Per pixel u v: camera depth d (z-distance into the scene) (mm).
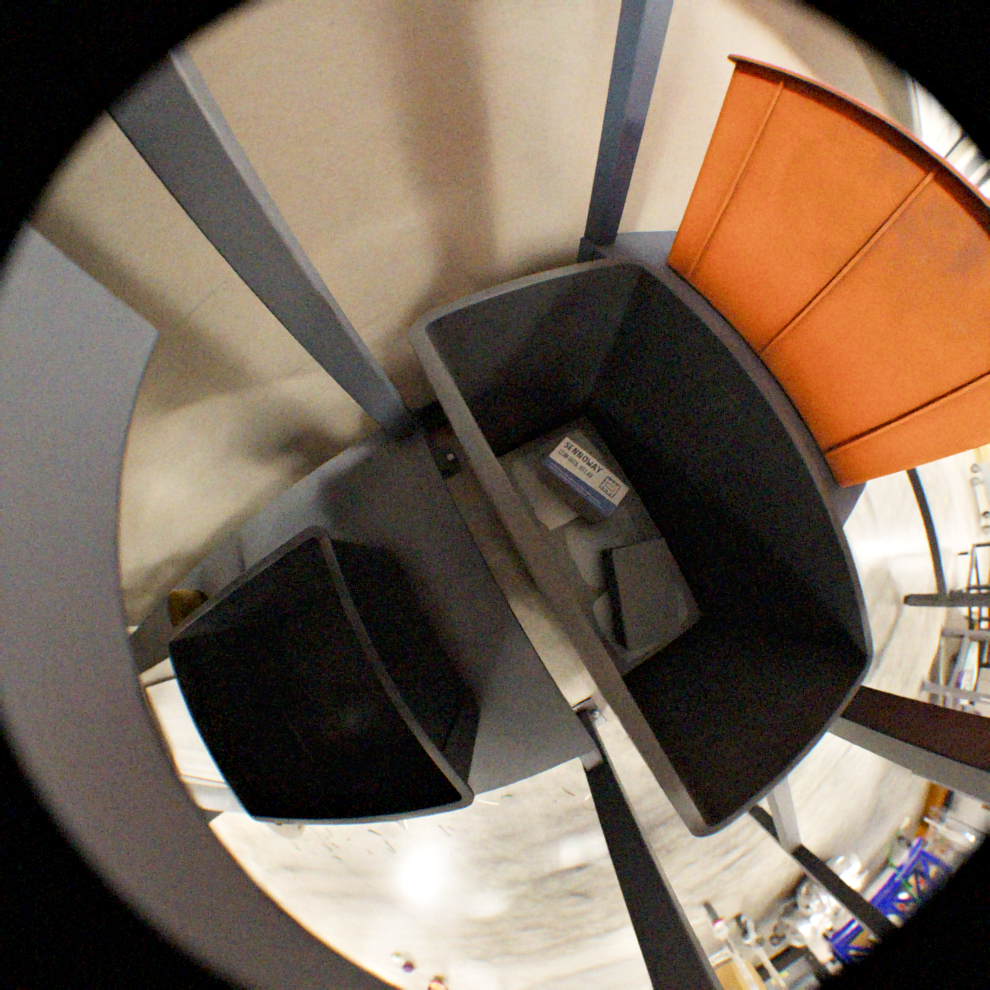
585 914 273
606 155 142
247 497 414
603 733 475
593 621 321
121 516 182
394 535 375
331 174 110
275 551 202
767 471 161
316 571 279
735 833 345
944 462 662
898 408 95
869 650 95
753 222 124
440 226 221
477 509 587
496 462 125
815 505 129
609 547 336
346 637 337
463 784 159
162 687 194
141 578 292
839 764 356
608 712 487
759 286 164
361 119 75
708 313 229
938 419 62
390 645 224
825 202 60
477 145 141
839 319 112
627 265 165
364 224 176
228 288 139
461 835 393
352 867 314
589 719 443
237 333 185
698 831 75
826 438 178
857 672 96
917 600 418
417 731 171
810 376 167
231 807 203
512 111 111
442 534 376
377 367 277
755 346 210
